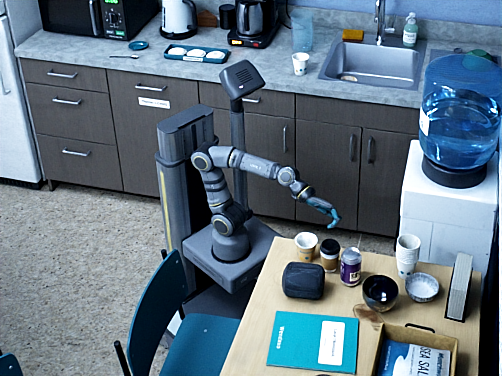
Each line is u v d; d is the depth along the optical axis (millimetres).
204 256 2599
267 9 3422
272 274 2304
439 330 2110
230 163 2408
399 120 3028
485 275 2490
